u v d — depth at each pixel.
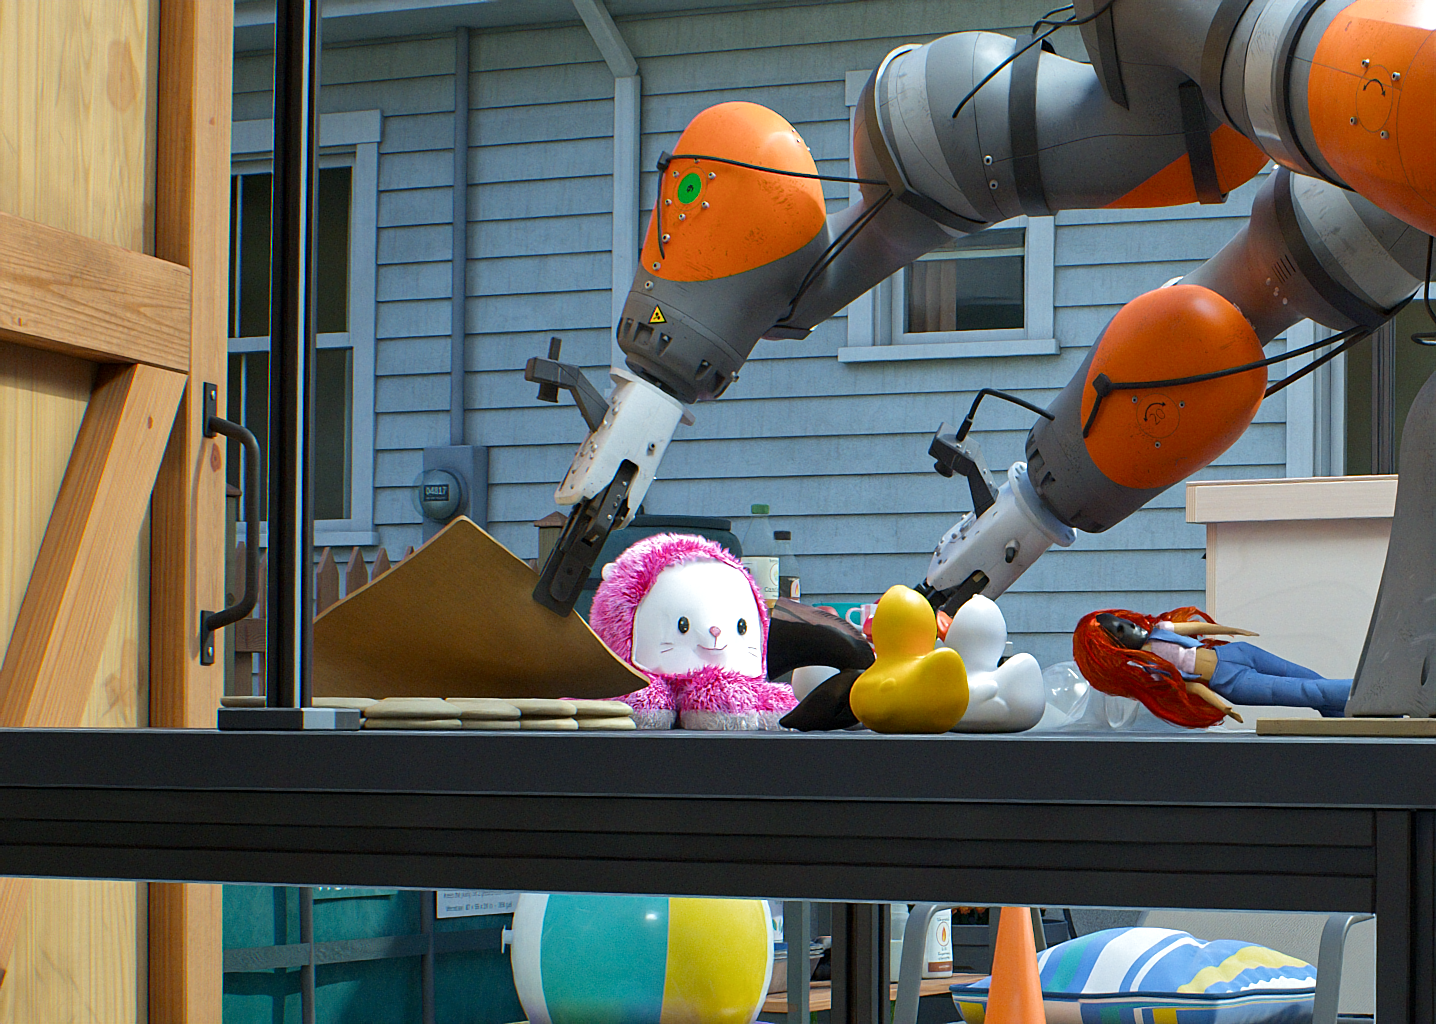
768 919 5.537
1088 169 2.770
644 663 3.148
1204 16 2.610
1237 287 2.946
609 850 1.997
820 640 2.856
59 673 3.035
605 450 2.817
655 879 1.974
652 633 3.152
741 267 2.842
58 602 3.038
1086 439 2.887
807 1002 6.895
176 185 3.300
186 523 3.296
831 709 2.862
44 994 3.086
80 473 3.120
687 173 2.851
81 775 2.097
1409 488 2.395
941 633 2.522
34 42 3.050
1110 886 1.882
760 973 5.494
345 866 2.044
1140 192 2.780
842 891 1.935
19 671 2.999
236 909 7.939
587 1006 5.372
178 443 3.297
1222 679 2.873
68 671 3.052
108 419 3.153
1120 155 2.761
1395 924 1.828
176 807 2.085
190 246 3.298
